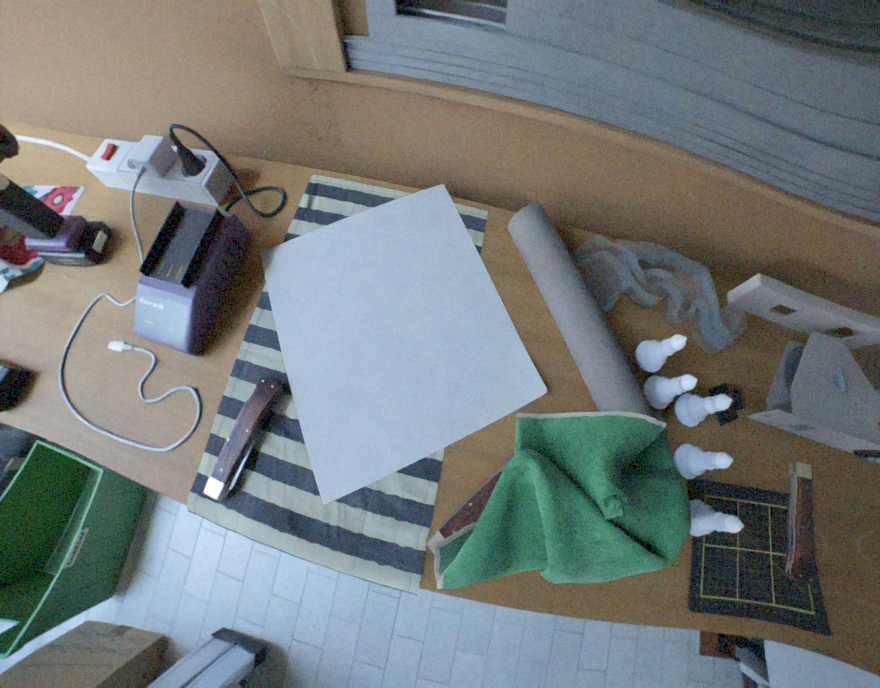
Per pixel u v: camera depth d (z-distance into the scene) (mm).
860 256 356
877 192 280
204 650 728
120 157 396
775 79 235
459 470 328
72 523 873
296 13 276
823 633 278
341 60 316
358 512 309
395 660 836
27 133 462
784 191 314
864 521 319
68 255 359
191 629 816
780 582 293
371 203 430
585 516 264
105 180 413
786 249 387
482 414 347
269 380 333
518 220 383
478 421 345
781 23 227
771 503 321
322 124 413
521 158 395
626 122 310
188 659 689
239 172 442
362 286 388
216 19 299
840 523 317
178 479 306
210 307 352
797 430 342
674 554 247
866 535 314
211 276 344
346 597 888
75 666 664
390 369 357
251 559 903
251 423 316
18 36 359
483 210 435
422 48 298
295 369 352
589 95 300
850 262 369
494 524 287
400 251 407
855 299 424
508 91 319
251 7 285
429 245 411
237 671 684
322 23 283
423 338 371
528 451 305
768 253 405
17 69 406
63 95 431
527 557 288
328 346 363
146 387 335
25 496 757
